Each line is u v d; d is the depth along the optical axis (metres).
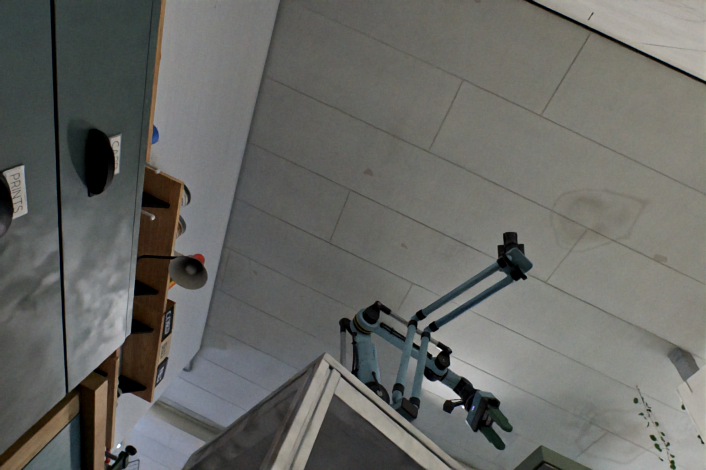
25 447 0.748
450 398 3.085
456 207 2.383
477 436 3.202
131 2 0.500
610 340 2.533
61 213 0.546
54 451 0.854
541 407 2.913
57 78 0.451
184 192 1.727
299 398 0.590
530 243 2.373
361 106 2.249
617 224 2.202
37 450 0.791
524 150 2.146
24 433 0.755
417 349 1.188
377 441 0.634
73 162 0.527
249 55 2.053
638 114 1.941
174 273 1.420
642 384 2.622
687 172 2.002
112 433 2.002
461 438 3.255
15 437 0.665
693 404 2.142
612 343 2.539
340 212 2.584
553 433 2.998
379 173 2.402
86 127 0.521
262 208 2.712
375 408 0.645
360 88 2.205
